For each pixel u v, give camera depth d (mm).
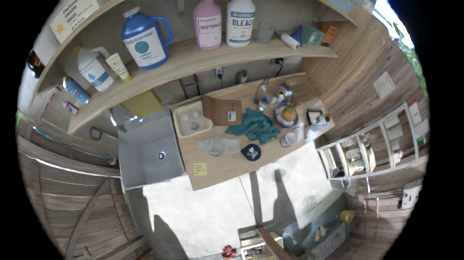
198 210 1368
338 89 743
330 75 735
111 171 1171
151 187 1449
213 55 458
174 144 1119
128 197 1353
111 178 1185
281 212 1342
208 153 743
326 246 935
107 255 365
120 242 706
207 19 330
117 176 1369
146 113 609
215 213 1359
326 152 1476
